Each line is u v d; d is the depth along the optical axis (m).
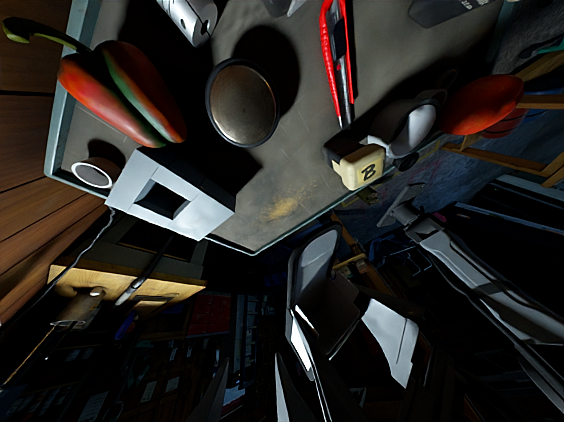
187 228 0.226
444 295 3.581
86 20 0.102
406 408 0.061
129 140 0.171
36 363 1.493
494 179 2.192
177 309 2.625
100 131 0.158
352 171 0.159
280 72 0.155
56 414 1.423
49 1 0.098
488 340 2.817
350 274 1.227
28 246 0.267
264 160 0.231
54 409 1.336
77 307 0.508
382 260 2.829
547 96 0.734
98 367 1.796
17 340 0.609
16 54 0.102
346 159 0.164
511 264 2.773
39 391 1.307
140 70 0.100
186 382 2.378
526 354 0.138
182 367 2.443
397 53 0.159
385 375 3.101
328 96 0.181
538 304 0.152
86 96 0.092
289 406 0.051
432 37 0.153
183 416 2.118
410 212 0.361
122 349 1.577
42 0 0.095
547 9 0.780
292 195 0.299
